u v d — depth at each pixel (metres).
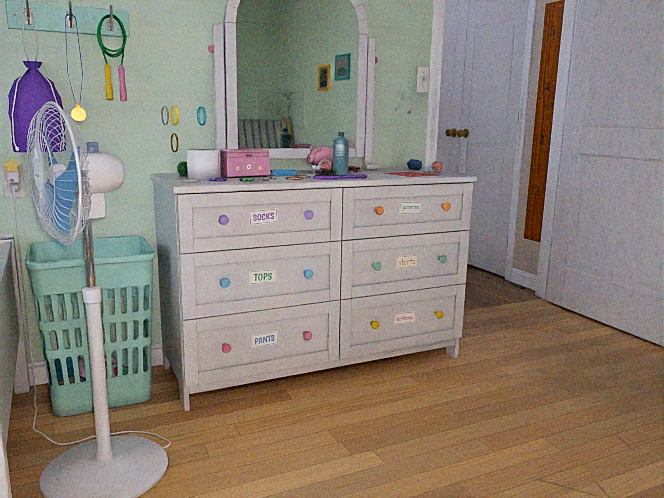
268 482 1.660
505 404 2.141
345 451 1.821
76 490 1.569
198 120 2.142
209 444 1.846
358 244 2.187
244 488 1.632
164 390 2.202
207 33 2.238
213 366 2.044
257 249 2.015
